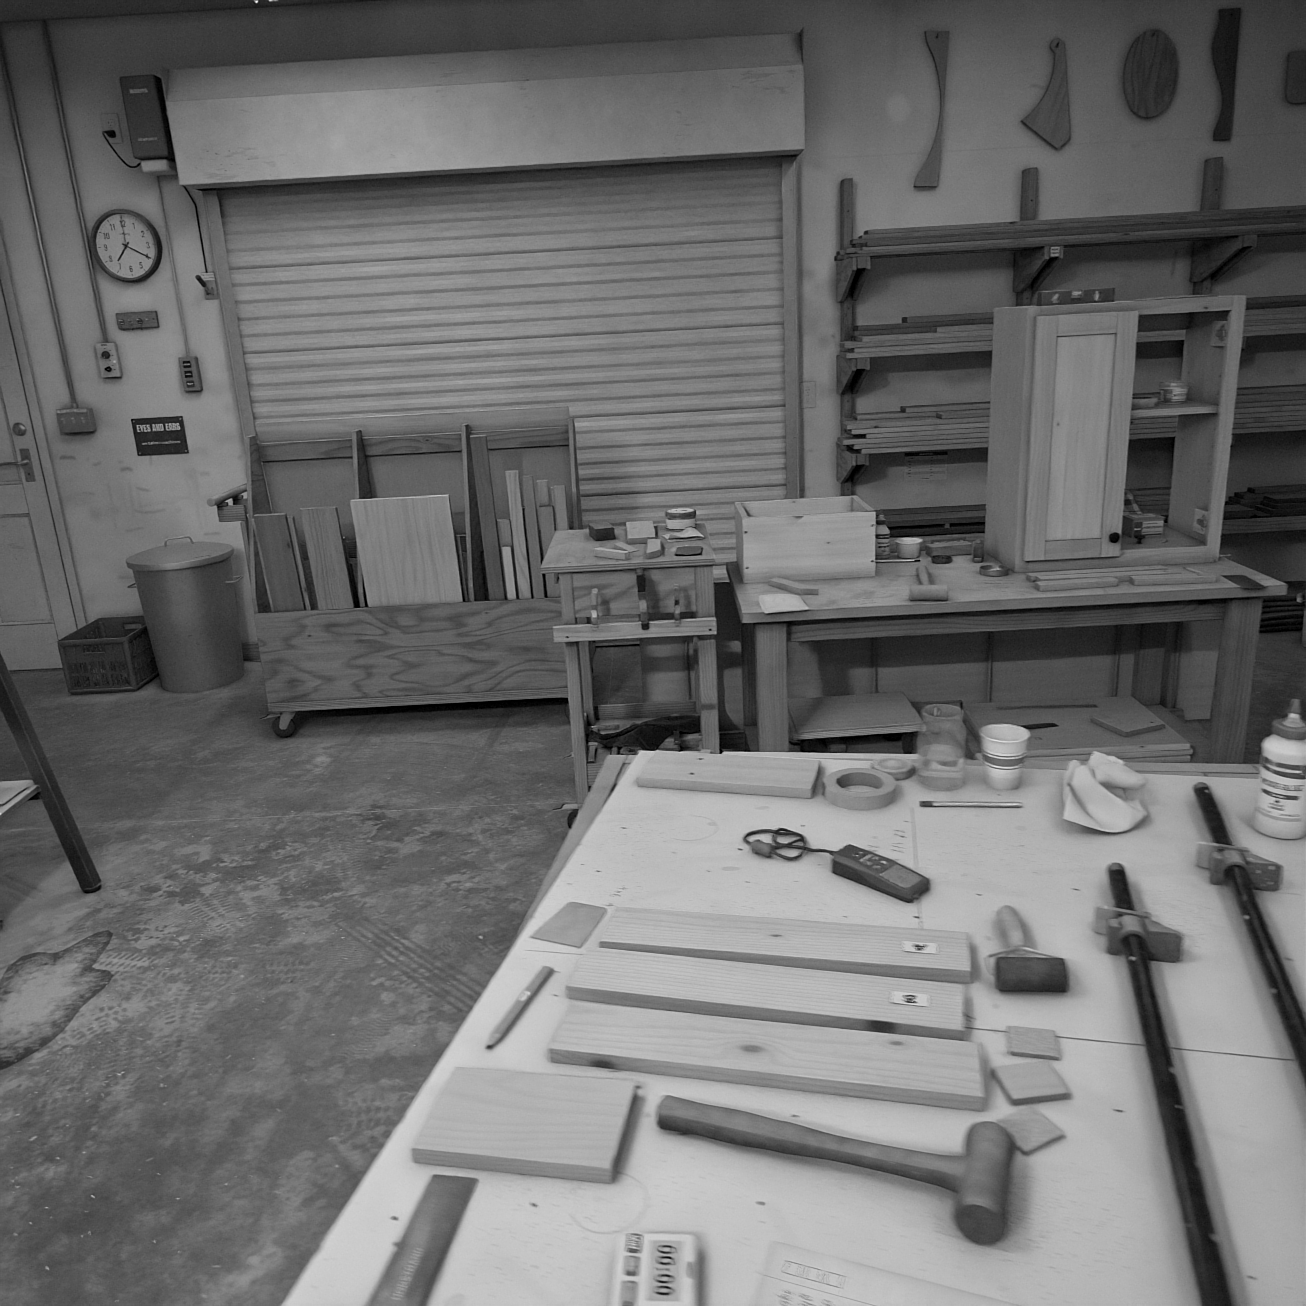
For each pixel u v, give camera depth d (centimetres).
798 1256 92.2
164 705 471.4
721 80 427.9
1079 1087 110.1
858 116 459.2
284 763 400.0
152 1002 259.4
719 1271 91.3
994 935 137.1
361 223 469.0
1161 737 325.2
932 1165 97.0
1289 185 468.0
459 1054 120.3
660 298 478.5
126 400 493.4
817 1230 94.8
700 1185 100.4
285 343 483.1
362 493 412.3
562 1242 95.0
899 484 506.3
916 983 125.2
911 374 491.3
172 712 461.9
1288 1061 112.1
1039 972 123.8
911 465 503.6
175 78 431.9
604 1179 101.1
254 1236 190.2
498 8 446.5
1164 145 463.1
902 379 492.0
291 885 310.9
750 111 431.3
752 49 428.6
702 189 466.0
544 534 396.7
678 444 495.8
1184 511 337.8
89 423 491.7
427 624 408.9
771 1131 102.7
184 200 468.1
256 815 357.8
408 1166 104.6
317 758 403.0
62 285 478.4
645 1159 103.8
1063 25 449.2
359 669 414.2
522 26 448.5
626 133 433.5
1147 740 323.6
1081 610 305.2
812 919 142.9
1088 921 139.0
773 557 326.6
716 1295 89.1
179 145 434.2
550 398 489.7
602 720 369.0
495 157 436.0
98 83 454.3
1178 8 447.5
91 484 504.8
